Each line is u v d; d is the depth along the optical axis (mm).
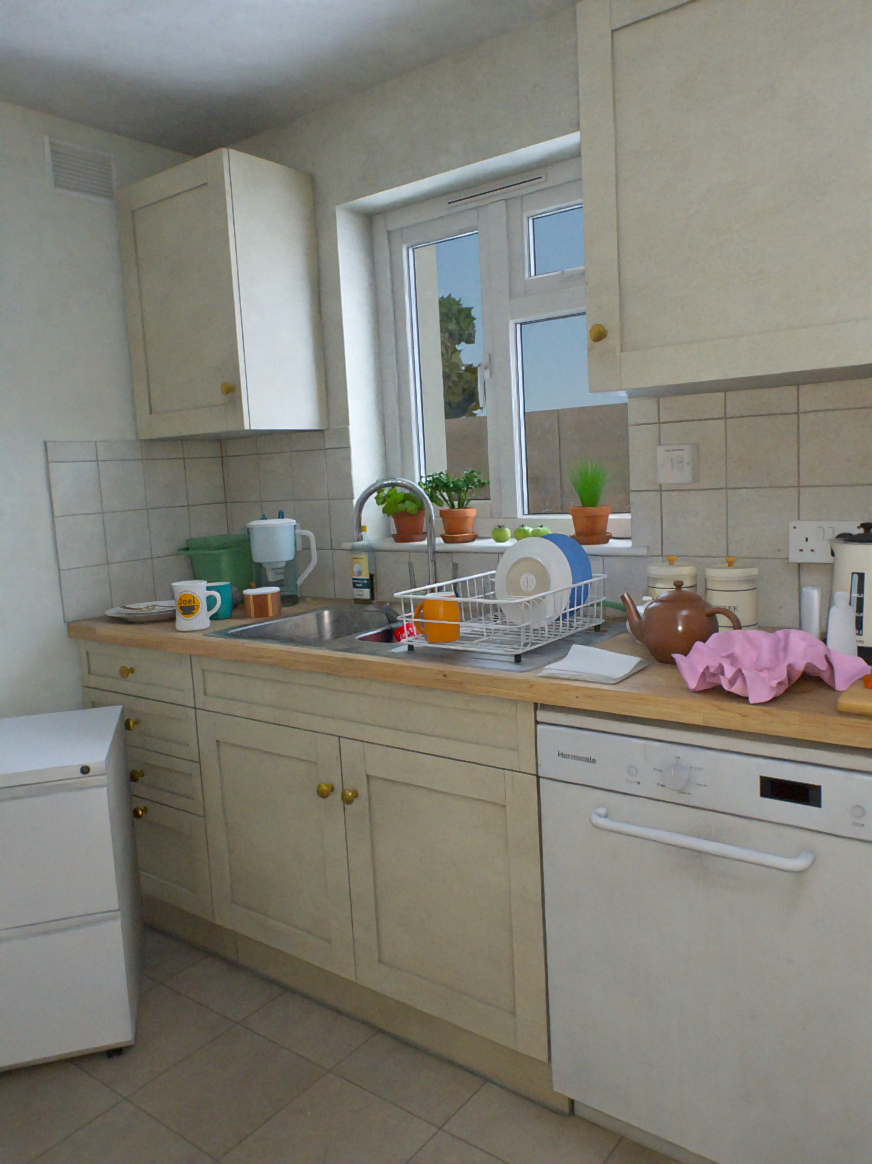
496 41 2141
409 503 2498
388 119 2365
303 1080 1912
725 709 1364
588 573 1956
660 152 1609
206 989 2273
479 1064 1891
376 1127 1764
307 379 2548
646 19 1593
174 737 2320
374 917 1936
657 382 1660
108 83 2274
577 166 2217
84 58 2134
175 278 2480
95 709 2343
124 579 2666
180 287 2472
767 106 1489
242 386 2364
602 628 2012
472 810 1739
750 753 1371
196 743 2251
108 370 2610
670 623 1601
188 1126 1795
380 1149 1707
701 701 1386
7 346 2373
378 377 2683
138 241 2559
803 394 1813
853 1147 1348
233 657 2075
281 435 2759
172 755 2323
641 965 1533
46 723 2231
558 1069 1672
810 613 1559
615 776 1512
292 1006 2180
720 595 1831
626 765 1496
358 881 1952
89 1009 1953
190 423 2510
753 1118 1443
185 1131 1782
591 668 1580
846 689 1404
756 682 1354
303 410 2540
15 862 1881
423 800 1814
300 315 2519
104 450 2600
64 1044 1947
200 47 2110
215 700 2180
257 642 2071
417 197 2477
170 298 2505
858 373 1615
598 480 2162
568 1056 1654
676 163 1594
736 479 1918
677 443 1988
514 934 1705
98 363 2584
